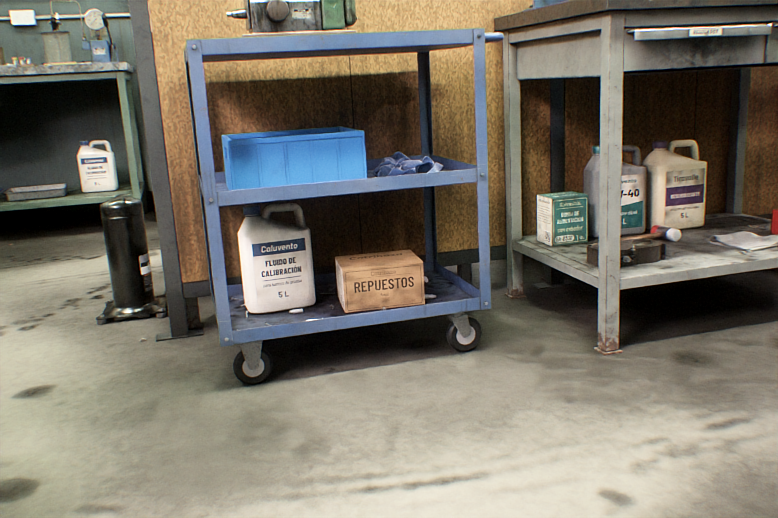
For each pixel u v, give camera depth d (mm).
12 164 4499
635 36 1750
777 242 2157
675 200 2413
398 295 2016
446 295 2114
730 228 2427
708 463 1393
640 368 1850
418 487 1367
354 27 2222
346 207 2331
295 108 2225
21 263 3451
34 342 2311
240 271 2283
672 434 1510
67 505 1373
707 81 2585
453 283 2227
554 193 2379
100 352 2186
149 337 2297
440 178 1863
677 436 1501
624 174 2357
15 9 4333
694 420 1564
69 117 4530
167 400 1818
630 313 2268
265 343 2184
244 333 1810
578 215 2320
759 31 1838
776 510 1236
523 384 1794
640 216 2400
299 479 1418
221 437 1608
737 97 2572
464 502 1310
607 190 1854
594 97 2482
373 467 1447
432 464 1446
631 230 2404
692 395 1683
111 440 1623
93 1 4434
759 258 2040
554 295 2494
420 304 2033
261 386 1871
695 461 1403
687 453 1433
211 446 1570
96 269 3245
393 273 1999
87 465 1518
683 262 2043
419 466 1441
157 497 1383
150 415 1738
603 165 1857
